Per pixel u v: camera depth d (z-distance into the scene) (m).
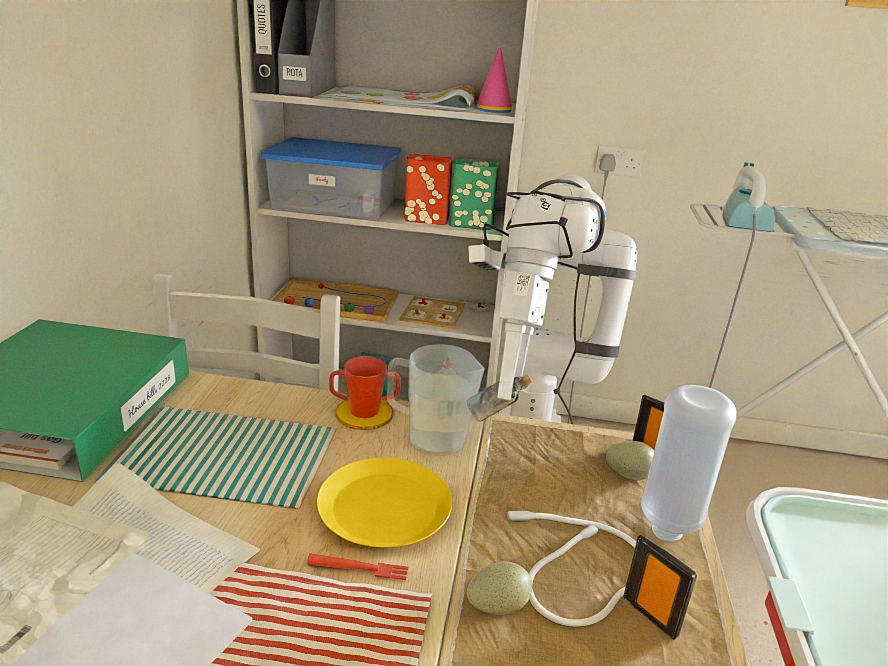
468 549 0.929
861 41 1.962
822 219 1.986
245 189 2.148
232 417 1.162
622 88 2.111
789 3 1.949
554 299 2.440
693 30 2.015
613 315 1.214
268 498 0.991
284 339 2.561
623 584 0.891
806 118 2.068
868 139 2.067
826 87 2.025
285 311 1.372
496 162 2.082
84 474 1.001
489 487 1.047
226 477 1.025
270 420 1.161
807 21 1.961
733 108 2.087
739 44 2.012
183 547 0.887
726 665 0.792
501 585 0.807
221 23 1.863
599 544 0.953
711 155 2.154
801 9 1.951
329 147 2.188
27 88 1.206
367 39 2.134
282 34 1.957
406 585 0.868
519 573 0.821
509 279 1.002
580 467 1.106
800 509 1.040
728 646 0.816
